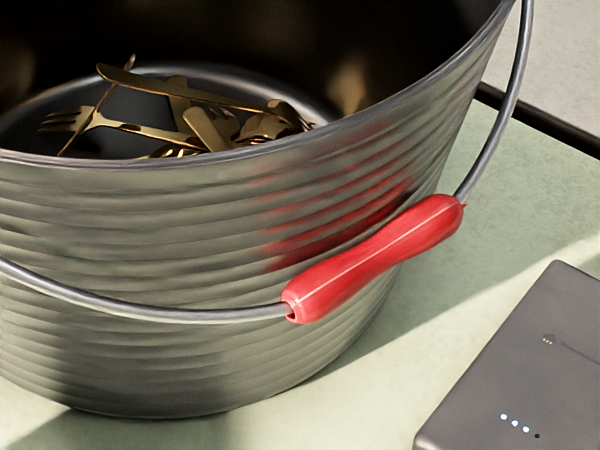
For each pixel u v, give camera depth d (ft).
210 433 2.438
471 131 2.906
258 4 2.846
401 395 2.501
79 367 2.277
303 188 1.930
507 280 2.669
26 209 1.907
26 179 1.841
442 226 2.161
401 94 1.888
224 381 2.335
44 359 2.286
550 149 2.883
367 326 2.547
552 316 2.520
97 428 2.437
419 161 2.102
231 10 2.871
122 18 2.877
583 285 2.566
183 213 1.899
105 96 2.734
